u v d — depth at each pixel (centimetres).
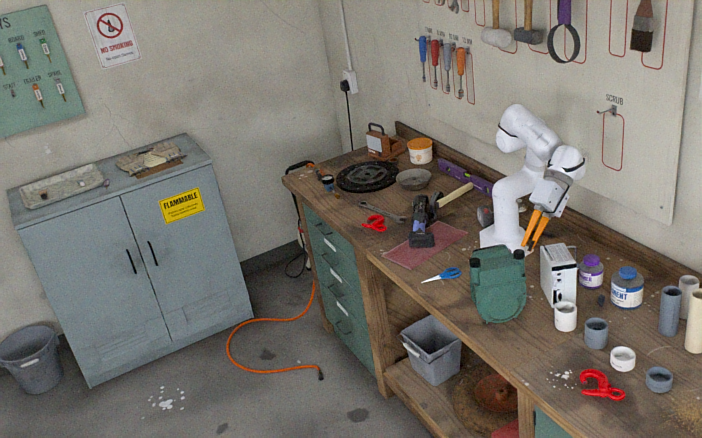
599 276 208.1
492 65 245.4
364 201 278.3
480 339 198.3
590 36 199.4
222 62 354.4
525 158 223.0
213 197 331.4
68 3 310.0
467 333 201.4
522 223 248.7
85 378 335.9
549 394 176.4
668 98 182.7
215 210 334.6
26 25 302.4
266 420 305.7
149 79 340.0
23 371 333.8
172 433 307.4
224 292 355.7
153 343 346.6
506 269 193.1
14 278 345.9
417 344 293.4
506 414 253.3
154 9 328.6
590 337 186.8
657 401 169.2
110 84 332.1
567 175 185.8
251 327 365.8
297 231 416.9
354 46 346.1
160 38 335.0
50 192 316.5
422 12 273.5
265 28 358.4
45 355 336.5
